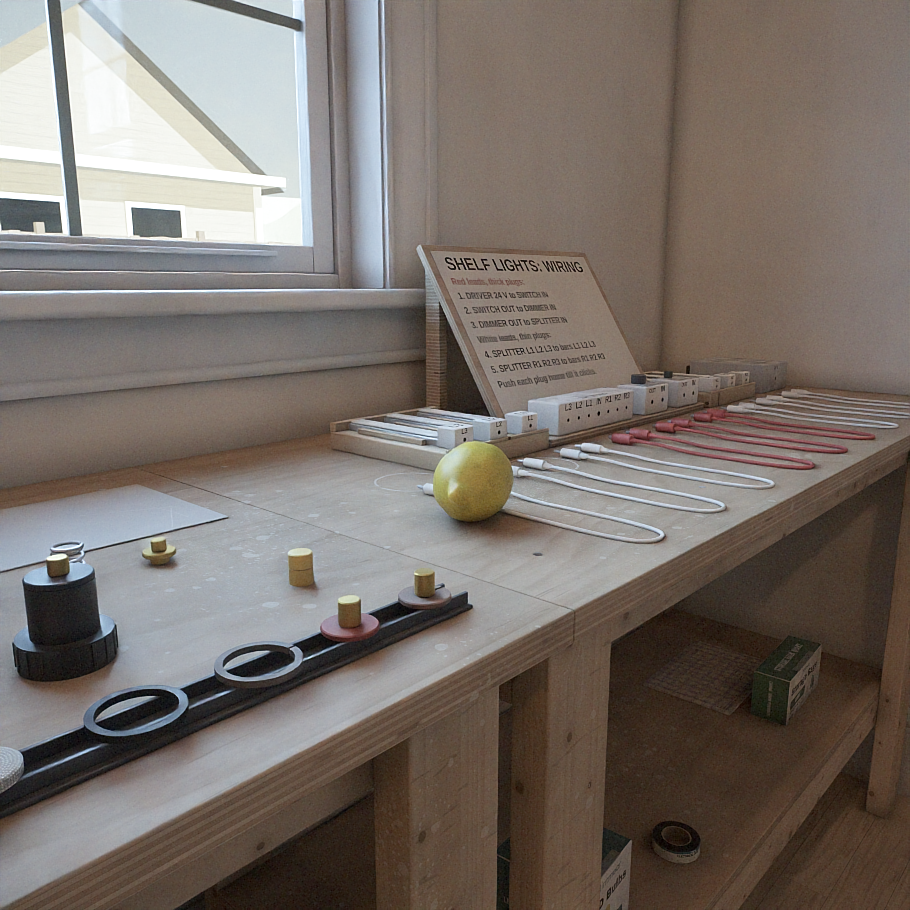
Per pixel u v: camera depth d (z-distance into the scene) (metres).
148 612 0.537
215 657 0.472
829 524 1.730
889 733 1.592
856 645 1.730
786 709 1.446
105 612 0.537
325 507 0.790
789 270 1.706
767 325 1.756
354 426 1.063
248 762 0.368
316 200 1.235
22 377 0.871
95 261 1.002
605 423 1.177
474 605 0.547
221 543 0.680
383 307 1.196
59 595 0.443
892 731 1.588
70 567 0.468
